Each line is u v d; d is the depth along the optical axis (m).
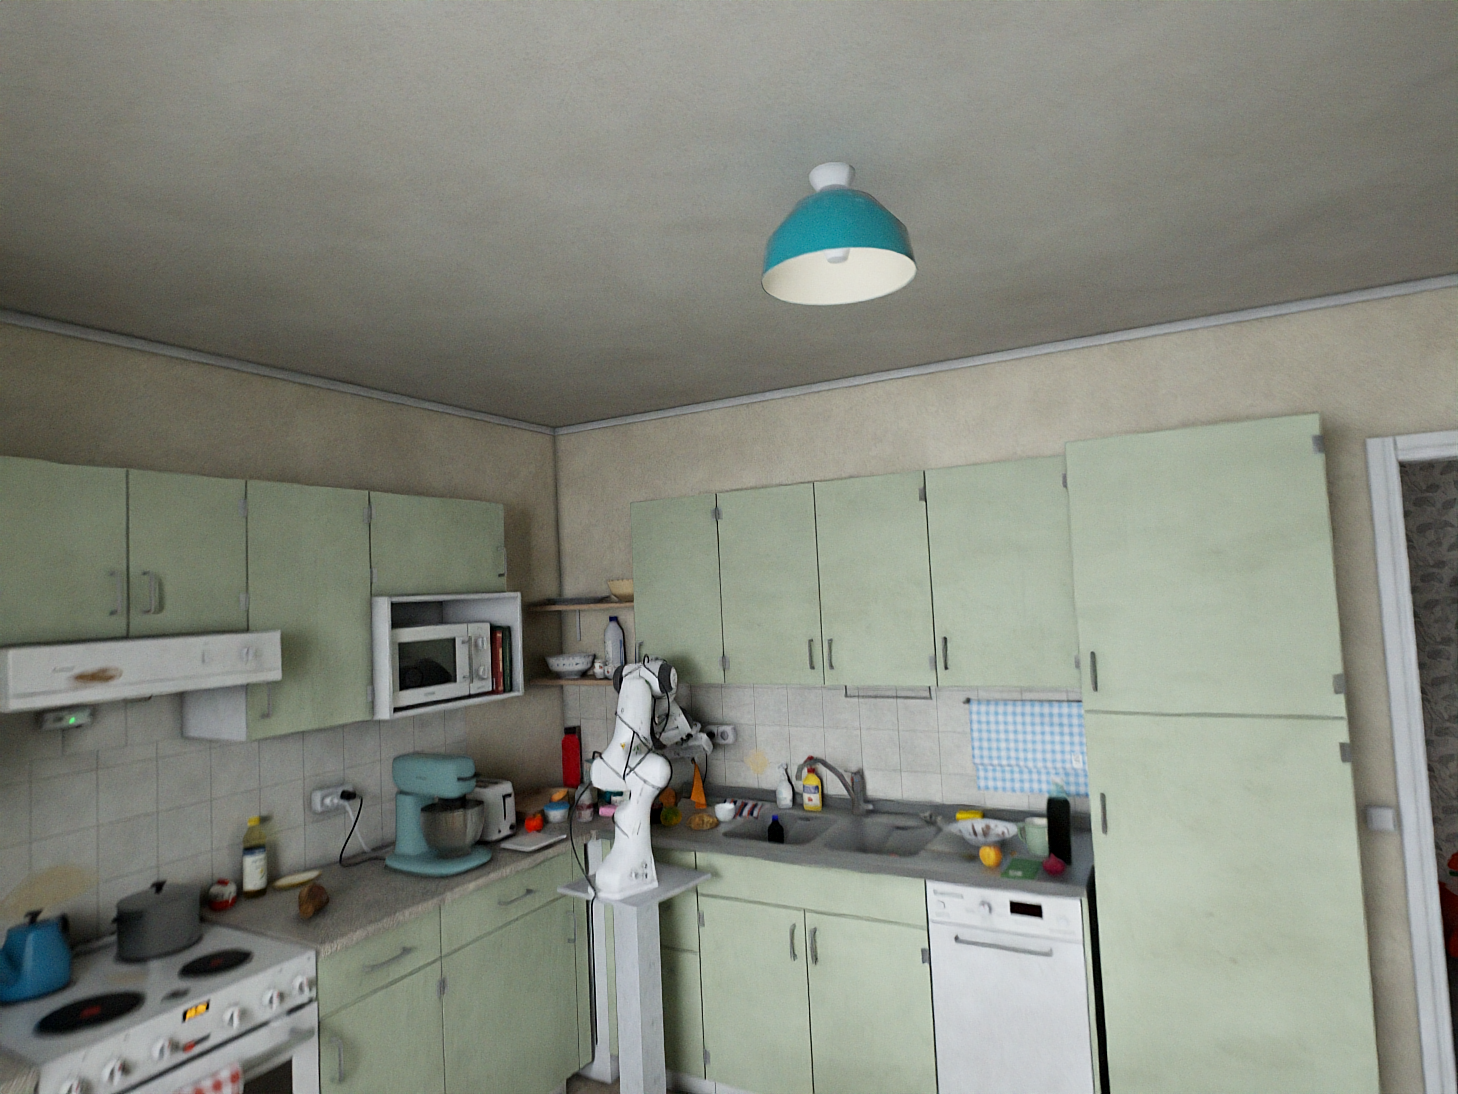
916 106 1.448
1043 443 2.971
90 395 2.341
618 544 3.840
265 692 2.374
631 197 1.731
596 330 2.583
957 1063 2.482
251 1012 2.007
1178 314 2.698
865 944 2.627
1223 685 2.187
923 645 2.830
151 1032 1.819
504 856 2.850
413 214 1.759
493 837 2.999
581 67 1.298
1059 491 2.639
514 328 2.527
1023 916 2.403
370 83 1.313
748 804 3.309
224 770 2.580
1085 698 2.345
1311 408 2.597
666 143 1.529
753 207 1.802
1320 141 1.632
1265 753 2.139
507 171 1.602
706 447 3.632
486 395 3.327
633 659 3.781
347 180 1.607
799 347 2.869
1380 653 2.497
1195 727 2.215
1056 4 1.205
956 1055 2.484
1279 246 2.161
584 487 3.943
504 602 3.205
